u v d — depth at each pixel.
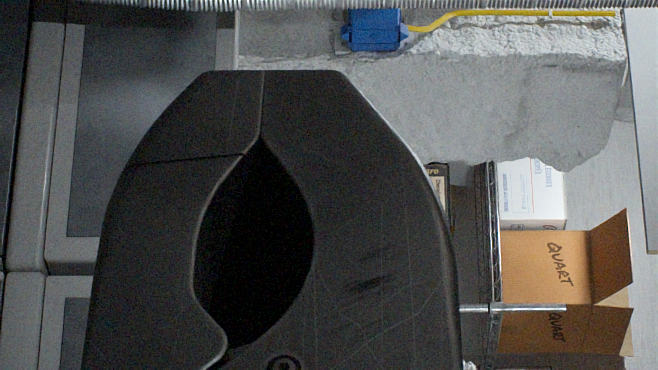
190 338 0.287
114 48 1.768
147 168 0.318
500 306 4.801
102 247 0.302
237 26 1.799
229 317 0.341
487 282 5.343
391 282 0.295
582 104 3.405
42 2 1.800
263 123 0.330
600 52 3.288
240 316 0.347
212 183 0.314
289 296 0.345
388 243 0.302
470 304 4.810
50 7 1.796
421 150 3.559
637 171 5.600
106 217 0.309
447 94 3.368
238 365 0.283
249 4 1.708
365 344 0.286
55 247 1.657
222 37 1.775
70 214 1.672
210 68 1.754
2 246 1.658
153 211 0.308
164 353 0.285
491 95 3.378
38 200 1.682
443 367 0.283
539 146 3.558
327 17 3.374
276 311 0.359
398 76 3.320
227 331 0.342
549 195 4.995
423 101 3.405
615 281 4.816
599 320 4.951
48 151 1.711
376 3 1.709
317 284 0.295
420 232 0.303
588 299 4.874
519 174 5.030
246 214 0.333
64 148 1.711
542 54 3.283
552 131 3.497
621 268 4.809
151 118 1.725
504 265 4.930
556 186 5.010
